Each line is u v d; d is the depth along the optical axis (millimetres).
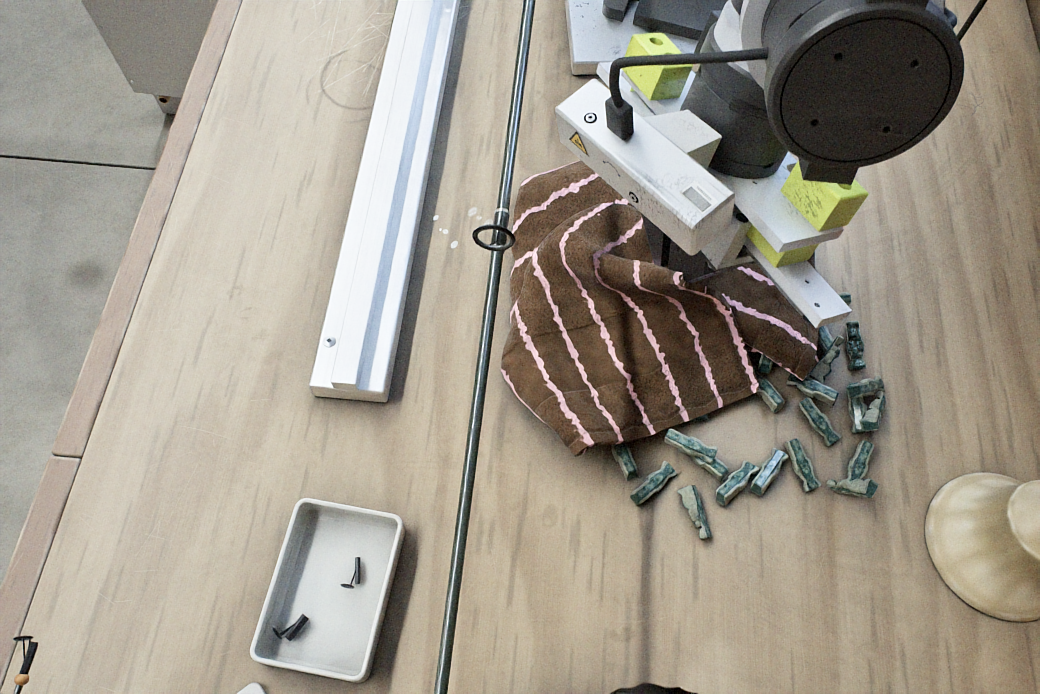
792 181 386
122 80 1782
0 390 1454
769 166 394
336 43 620
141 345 504
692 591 444
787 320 482
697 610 440
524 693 420
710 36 370
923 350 512
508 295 525
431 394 493
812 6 271
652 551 453
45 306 1531
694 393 481
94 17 1445
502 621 436
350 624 431
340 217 549
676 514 463
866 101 275
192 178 562
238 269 530
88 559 446
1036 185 572
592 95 370
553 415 452
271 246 538
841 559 453
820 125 283
